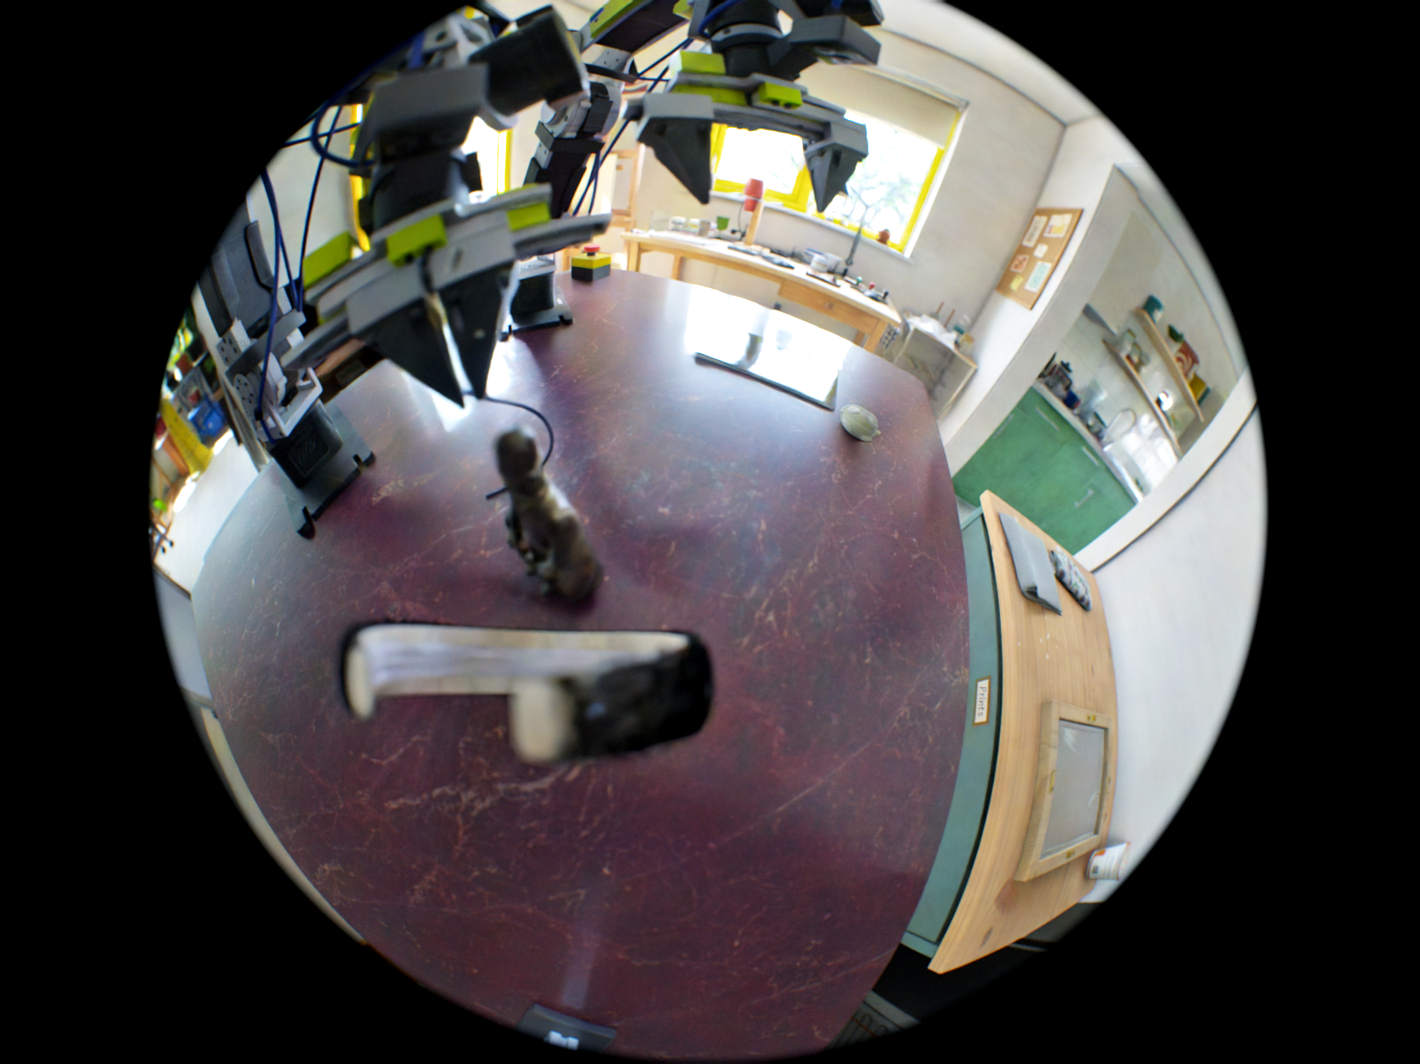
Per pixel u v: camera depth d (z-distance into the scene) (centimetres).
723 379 41.0
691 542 25.8
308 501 17.2
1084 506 115.5
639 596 22.3
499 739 14.4
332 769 7.5
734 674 20.3
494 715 15.2
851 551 28.3
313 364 7.7
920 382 60.1
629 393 35.6
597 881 10.1
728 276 179.2
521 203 10.0
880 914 8.9
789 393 42.2
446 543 20.9
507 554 21.8
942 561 29.9
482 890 7.2
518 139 83.2
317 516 17.5
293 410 14.3
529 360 36.9
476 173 8.2
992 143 49.6
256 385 8.2
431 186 6.4
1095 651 26.9
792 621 23.3
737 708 18.9
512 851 10.0
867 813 14.8
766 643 22.0
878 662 22.2
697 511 27.7
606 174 116.4
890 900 9.7
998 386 104.4
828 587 25.6
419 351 10.7
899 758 17.5
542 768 14.1
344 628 14.1
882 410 46.2
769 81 8.4
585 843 11.7
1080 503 113.3
